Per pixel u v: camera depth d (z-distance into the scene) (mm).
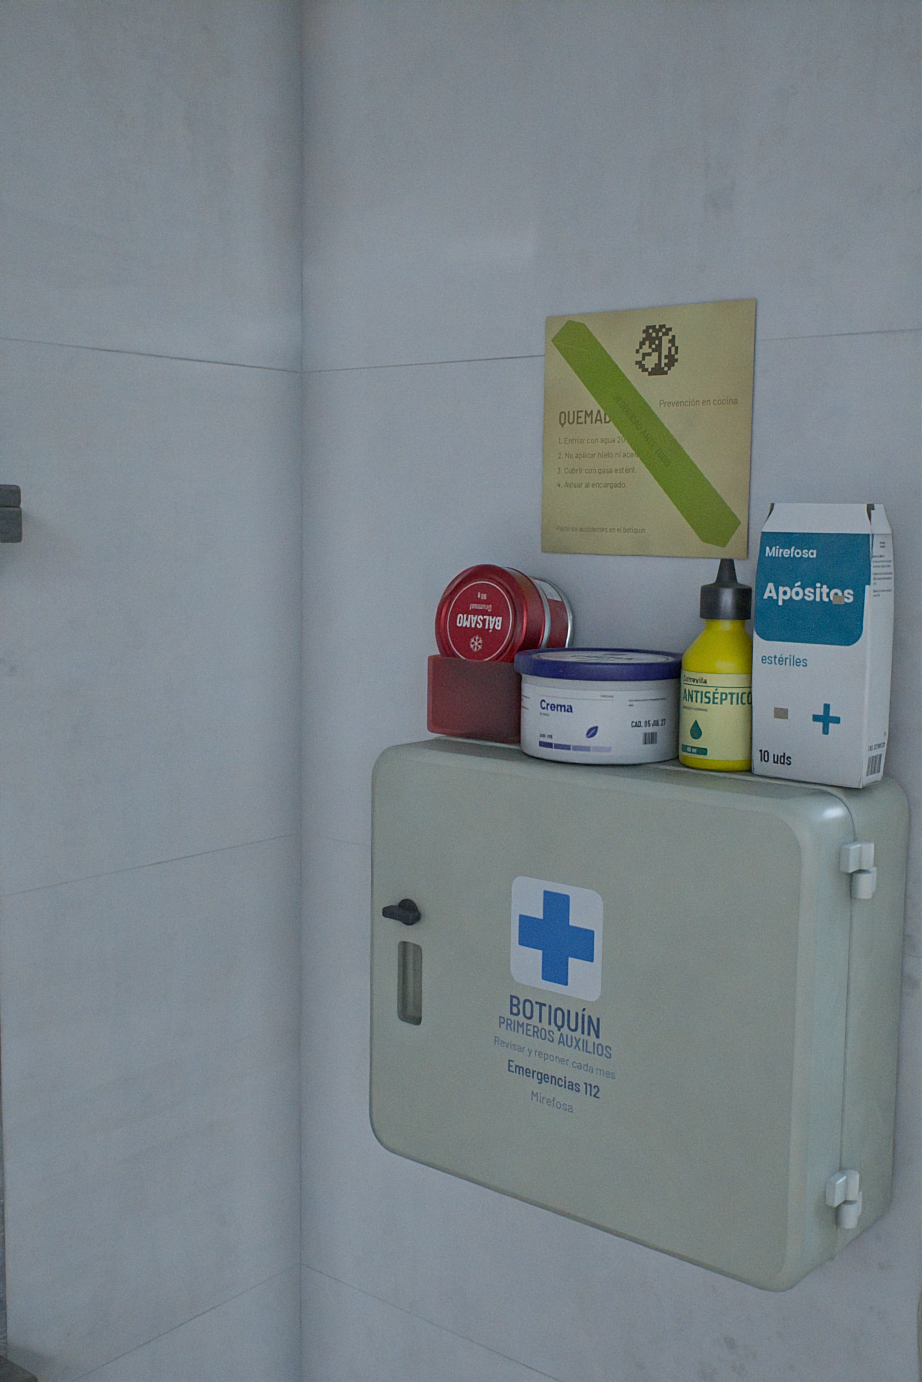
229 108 935
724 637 750
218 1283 1009
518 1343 946
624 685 764
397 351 946
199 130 918
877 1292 787
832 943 693
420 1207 991
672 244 816
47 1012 884
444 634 869
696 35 797
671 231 816
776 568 726
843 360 759
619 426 845
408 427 945
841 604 707
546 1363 933
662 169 816
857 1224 742
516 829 776
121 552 898
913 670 749
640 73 820
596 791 743
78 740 885
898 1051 770
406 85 925
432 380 930
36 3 824
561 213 860
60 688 873
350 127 956
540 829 766
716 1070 711
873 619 700
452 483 926
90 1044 910
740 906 696
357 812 999
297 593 1014
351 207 961
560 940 763
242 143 945
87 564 880
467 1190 963
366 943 1003
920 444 738
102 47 859
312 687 1017
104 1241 931
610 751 767
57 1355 910
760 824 686
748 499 798
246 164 949
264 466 981
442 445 929
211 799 969
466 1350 975
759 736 740
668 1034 727
